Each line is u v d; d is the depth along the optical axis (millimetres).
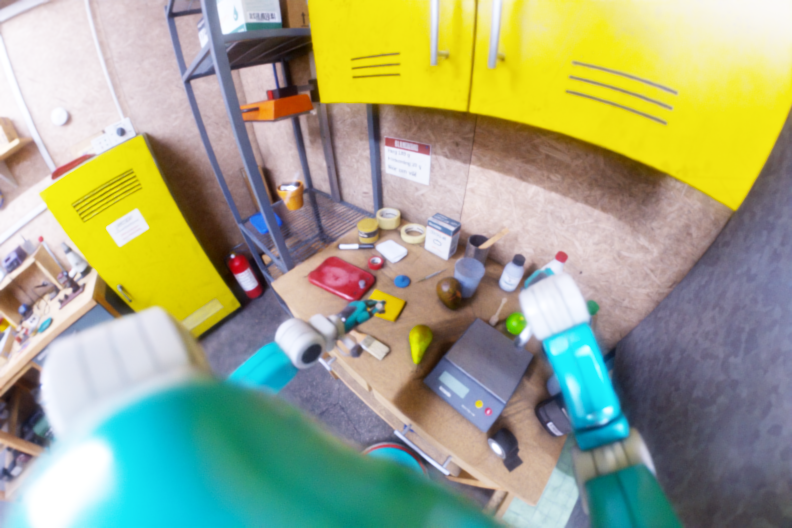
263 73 1093
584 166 448
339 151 1057
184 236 1168
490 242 698
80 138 698
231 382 67
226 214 1733
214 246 1763
